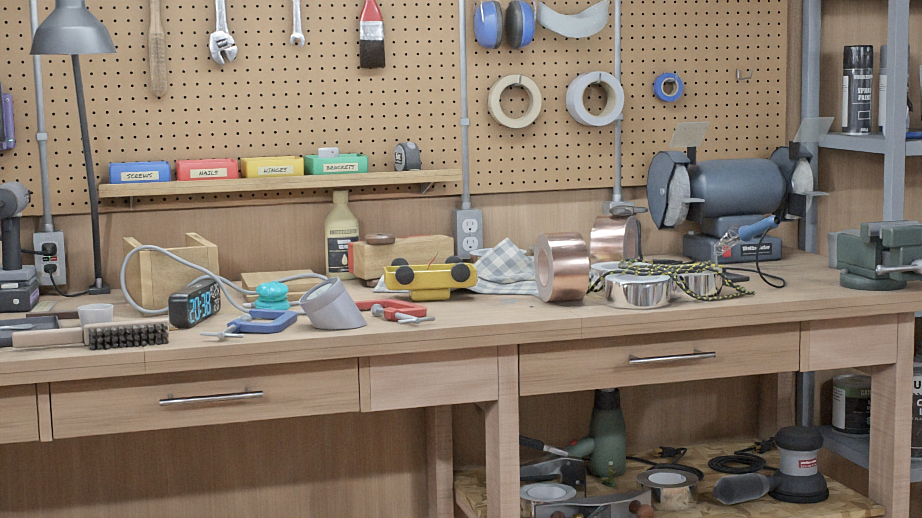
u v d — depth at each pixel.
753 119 3.048
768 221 2.516
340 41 2.769
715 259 2.691
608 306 2.430
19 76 2.608
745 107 3.038
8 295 2.483
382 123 2.816
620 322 2.356
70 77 2.634
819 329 2.559
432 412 2.883
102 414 2.213
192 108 2.706
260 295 2.430
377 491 2.953
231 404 2.269
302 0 2.736
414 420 2.954
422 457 2.971
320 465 2.910
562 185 2.944
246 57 2.721
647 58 2.958
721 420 3.162
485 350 2.380
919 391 2.913
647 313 2.368
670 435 3.131
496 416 2.419
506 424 2.411
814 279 2.670
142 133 2.686
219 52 2.680
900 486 2.657
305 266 2.841
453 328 2.274
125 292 2.416
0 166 2.622
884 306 2.499
